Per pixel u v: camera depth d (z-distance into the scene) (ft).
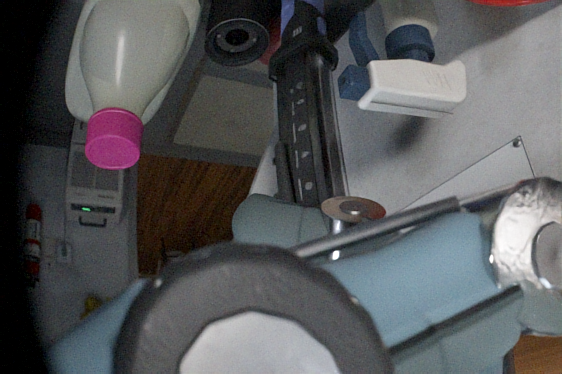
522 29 1.107
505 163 1.094
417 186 1.273
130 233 5.165
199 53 4.893
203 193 8.263
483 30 1.183
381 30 1.460
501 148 1.105
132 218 5.280
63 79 3.633
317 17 1.180
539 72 1.067
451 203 0.174
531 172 1.049
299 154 1.020
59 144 4.322
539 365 0.406
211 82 5.516
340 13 1.644
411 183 1.289
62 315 3.634
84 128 4.276
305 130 1.034
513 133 1.096
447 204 0.173
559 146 1.020
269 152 1.520
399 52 0.938
